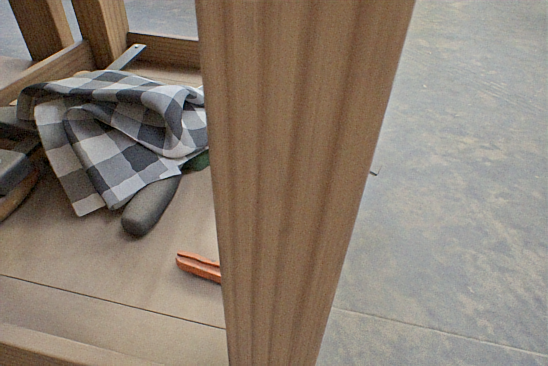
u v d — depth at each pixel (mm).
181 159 379
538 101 1029
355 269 571
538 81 1132
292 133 75
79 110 359
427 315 516
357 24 59
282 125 75
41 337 219
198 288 305
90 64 595
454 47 1329
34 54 719
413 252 601
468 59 1246
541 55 1302
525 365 468
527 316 520
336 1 58
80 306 289
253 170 84
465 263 588
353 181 80
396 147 829
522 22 1595
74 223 354
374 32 59
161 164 363
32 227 348
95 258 324
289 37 63
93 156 341
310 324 123
